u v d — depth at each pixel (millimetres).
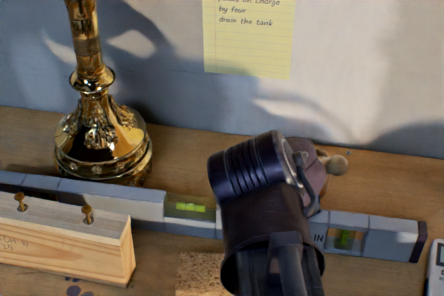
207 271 795
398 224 812
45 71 1014
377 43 877
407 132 975
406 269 834
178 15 901
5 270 826
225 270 508
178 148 995
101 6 912
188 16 899
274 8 867
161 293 804
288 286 408
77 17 762
